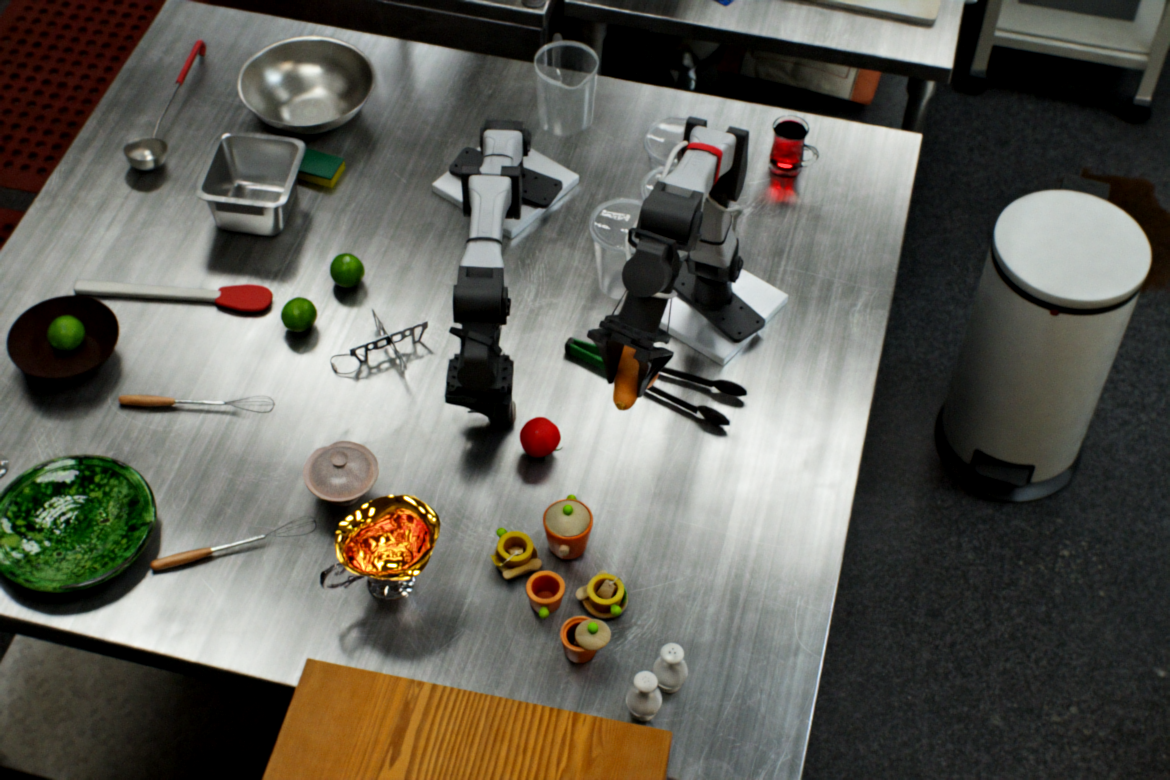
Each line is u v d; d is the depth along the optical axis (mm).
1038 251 3368
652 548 2586
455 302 2536
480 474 2669
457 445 2705
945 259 4196
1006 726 3374
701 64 4249
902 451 3811
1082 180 3544
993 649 3487
